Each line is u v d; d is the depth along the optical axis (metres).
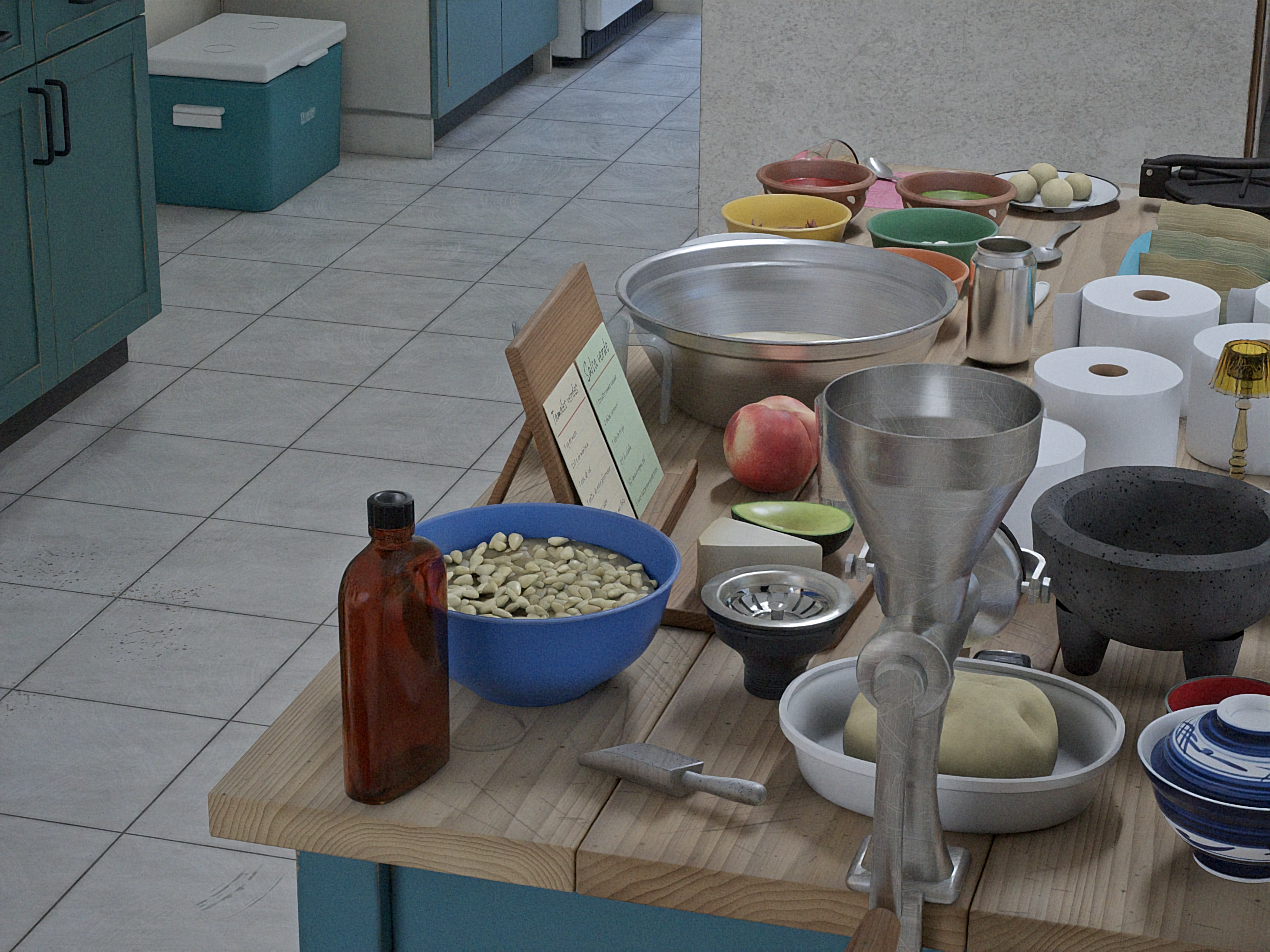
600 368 2.376
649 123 7.290
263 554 4.593
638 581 2.094
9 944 3.443
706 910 1.842
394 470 4.952
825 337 2.763
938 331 2.877
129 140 5.215
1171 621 2.007
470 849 1.878
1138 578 1.995
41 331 4.945
